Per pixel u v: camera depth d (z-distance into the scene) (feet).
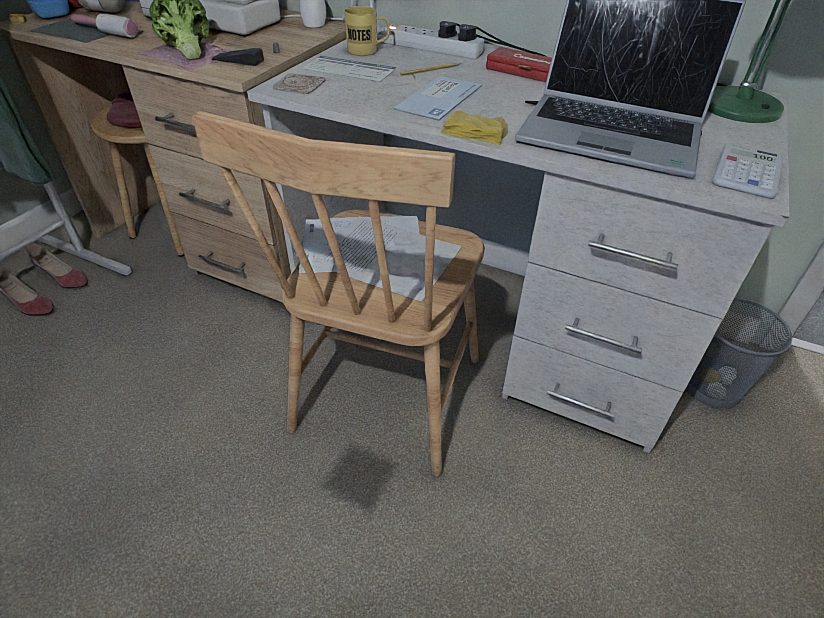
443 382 5.202
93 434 4.712
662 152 3.348
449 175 2.456
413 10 5.141
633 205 3.341
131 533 4.086
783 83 4.223
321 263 4.082
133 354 5.394
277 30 5.150
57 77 5.739
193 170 5.125
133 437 4.697
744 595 3.839
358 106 3.904
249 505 4.264
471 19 4.959
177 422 4.817
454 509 4.269
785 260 5.019
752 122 3.813
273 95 4.022
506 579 3.891
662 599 3.811
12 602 3.724
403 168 2.471
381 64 4.534
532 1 4.650
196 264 6.073
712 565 3.988
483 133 3.519
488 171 5.821
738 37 4.173
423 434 4.770
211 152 2.786
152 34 5.000
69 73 5.837
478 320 5.833
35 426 4.761
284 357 5.399
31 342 5.488
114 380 5.150
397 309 3.733
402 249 4.227
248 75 4.303
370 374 5.258
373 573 3.905
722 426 4.887
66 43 4.780
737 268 3.291
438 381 3.924
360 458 4.586
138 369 5.254
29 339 5.517
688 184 3.176
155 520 4.163
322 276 3.977
